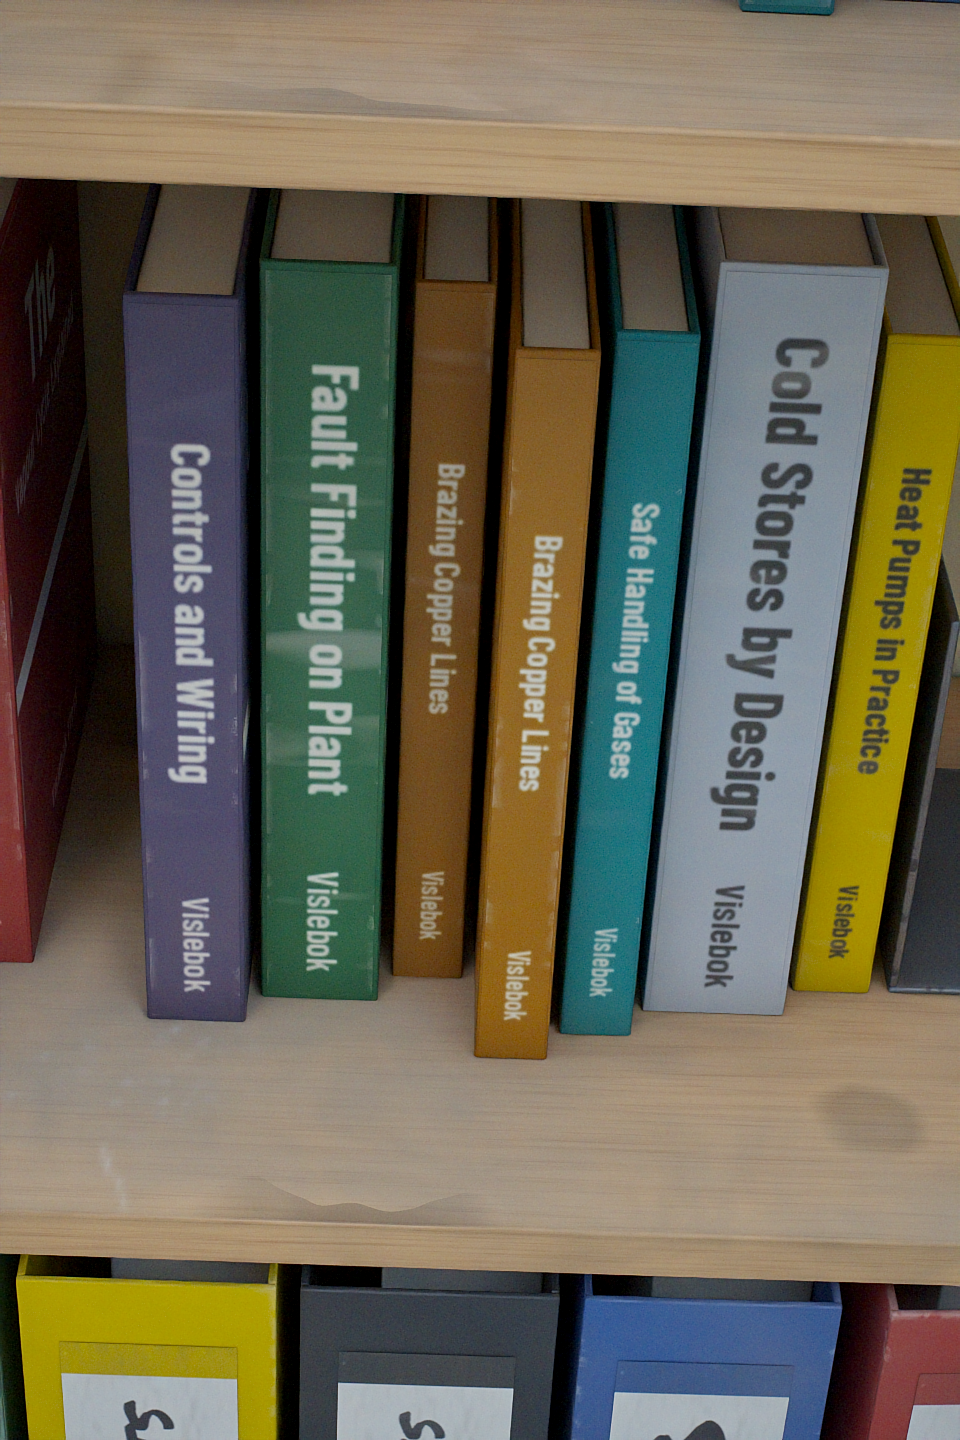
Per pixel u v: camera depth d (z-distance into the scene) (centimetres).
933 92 59.4
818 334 70.3
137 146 57.4
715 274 70.1
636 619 74.0
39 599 82.7
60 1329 78.8
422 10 62.2
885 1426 80.8
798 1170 78.4
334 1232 76.1
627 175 57.7
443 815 80.9
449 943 83.8
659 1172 78.1
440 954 84.0
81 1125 78.7
